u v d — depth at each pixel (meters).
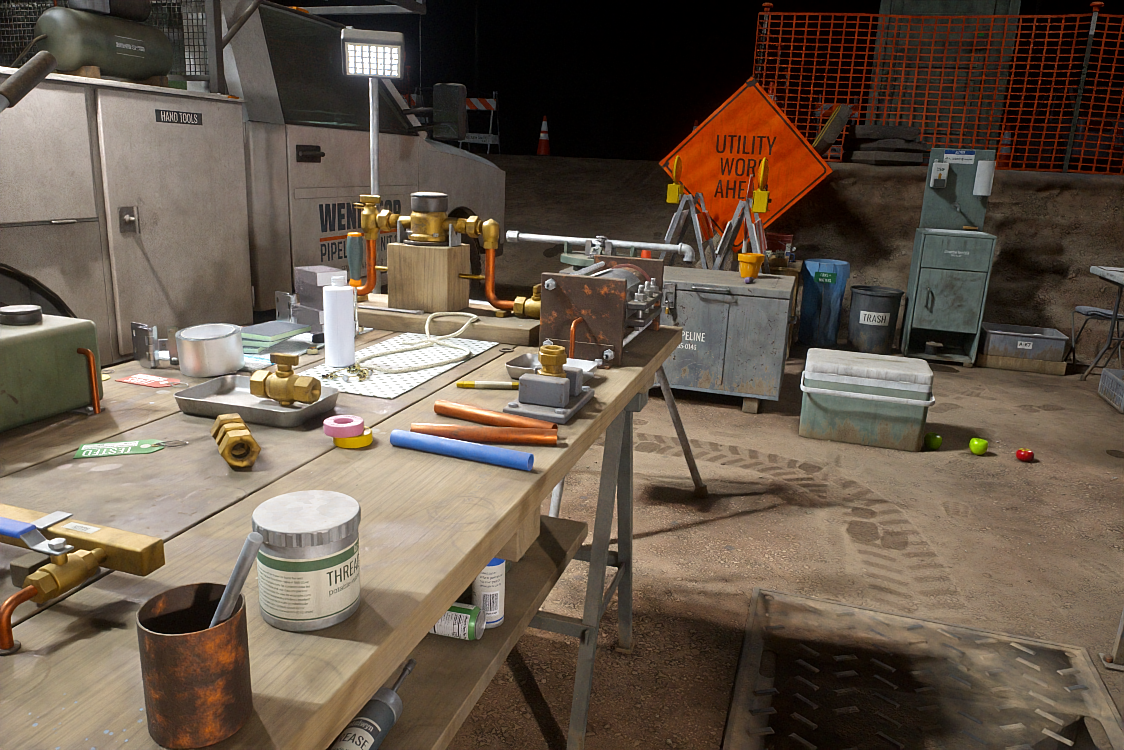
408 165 4.822
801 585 2.515
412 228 1.807
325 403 1.193
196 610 0.561
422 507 0.897
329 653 0.627
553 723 1.845
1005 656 2.170
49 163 2.549
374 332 1.772
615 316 1.548
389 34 1.954
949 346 5.946
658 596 2.415
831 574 2.592
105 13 2.894
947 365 5.601
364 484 0.953
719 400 4.498
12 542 0.719
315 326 1.688
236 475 0.962
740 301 4.144
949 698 1.984
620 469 1.842
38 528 0.700
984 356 5.574
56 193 2.585
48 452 1.006
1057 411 4.576
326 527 0.639
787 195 6.028
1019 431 4.172
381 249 4.638
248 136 3.482
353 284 1.669
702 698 1.954
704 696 1.961
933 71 6.998
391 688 1.397
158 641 0.497
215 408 1.150
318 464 1.008
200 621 0.564
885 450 3.796
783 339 4.122
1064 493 3.356
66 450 1.015
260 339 1.521
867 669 2.089
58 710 0.549
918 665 2.115
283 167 3.713
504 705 1.899
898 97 7.143
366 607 0.694
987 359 5.572
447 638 1.551
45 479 0.925
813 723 1.871
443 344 1.647
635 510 3.011
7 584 0.702
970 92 6.674
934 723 1.890
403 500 0.914
